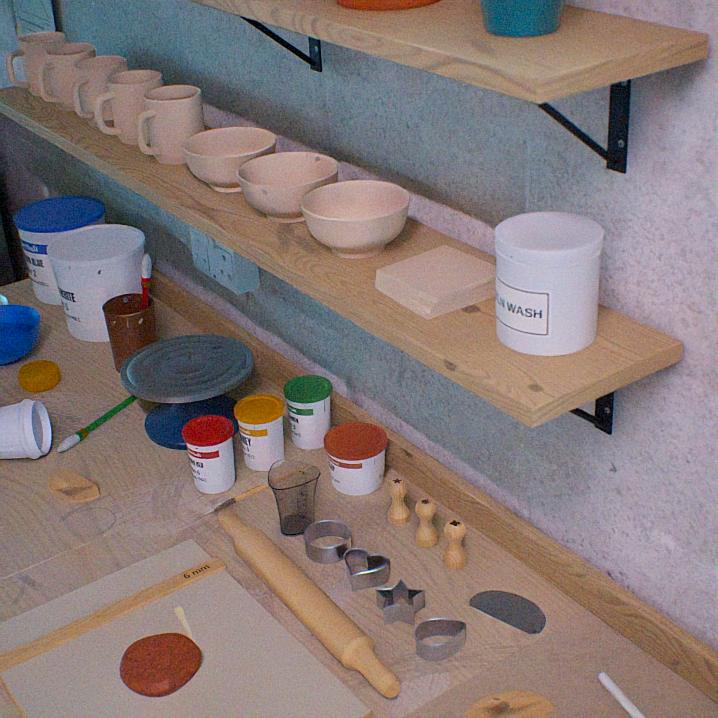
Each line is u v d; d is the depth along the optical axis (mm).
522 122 1287
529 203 1319
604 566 1414
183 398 1704
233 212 1544
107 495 1680
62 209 2251
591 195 1230
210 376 1753
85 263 2017
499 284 1159
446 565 1495
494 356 1162
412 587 1467
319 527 1559
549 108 1082
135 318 1936
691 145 1099
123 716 1284
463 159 1394
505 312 1160
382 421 1752
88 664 1359
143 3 1975
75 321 2095
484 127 1346
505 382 1116
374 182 1440
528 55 992
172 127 1694
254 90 1752
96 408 1899
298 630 1409
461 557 1487
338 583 1480
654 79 1111
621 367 1129
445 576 1482
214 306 2126
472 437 1566
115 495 1679
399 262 1305
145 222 2270
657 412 1252
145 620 1421
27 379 1944
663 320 1199
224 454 1645
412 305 1257
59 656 1373
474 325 1223
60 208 2256
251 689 1310
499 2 1031
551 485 1452
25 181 2809
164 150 1714
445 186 1441
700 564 1273
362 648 1323
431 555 1521
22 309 2103
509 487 1530
